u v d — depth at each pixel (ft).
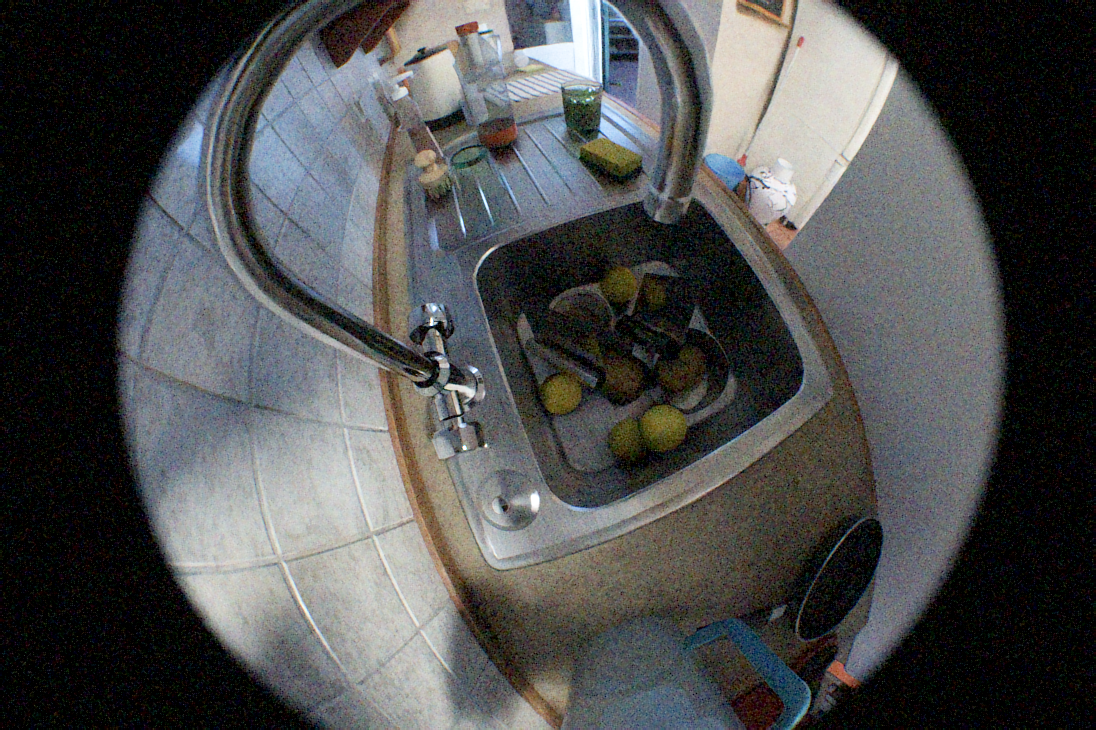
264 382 0.382
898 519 0.516
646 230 1.402
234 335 0.305
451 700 0.278
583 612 0.698
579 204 1.184
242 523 0.182
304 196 0.605
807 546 0.644
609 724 0.221
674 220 0.441
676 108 0.237
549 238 1.226
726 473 0.794
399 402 0.954
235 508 0.183
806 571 0.566
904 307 0.559
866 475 0.670
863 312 0.859
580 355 1.319
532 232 1.160
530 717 0.386
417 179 1.410
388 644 0.312
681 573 0.712
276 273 0.218
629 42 7.831
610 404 1.465
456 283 1.109
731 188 4.300
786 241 4.399
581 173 1.285
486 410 0.940
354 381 0.760
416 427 0.950
